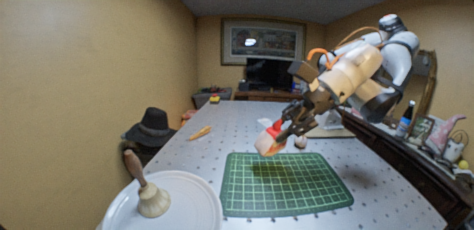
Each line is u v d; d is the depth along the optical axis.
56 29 0.187
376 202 0.197
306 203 0.245
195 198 0.258
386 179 0.251
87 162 0.405
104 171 0.501
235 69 2.037
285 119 0.354
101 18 0.384
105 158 0.521
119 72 0.606
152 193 0.205
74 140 0.347
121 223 0.165
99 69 0.463
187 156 0.423
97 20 0.366
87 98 0.415
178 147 0.465
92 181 0.414
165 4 0.902
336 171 0.330
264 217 0.224
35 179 0.143
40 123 0.193
